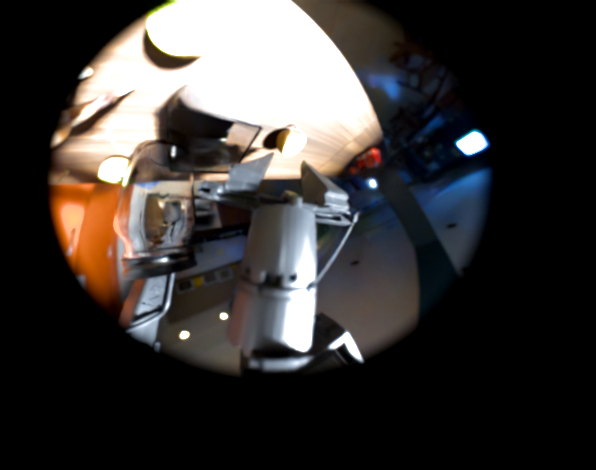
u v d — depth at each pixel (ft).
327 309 3.257
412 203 2.890
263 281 0.172
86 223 1.352
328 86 0.460
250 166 0.321
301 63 0.336
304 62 0.333
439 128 6.220
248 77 0.346
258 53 0.273
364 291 3.346
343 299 3.491
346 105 0.604
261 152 0.788
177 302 3.543
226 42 0.213
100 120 0.208
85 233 1.241
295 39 0.245
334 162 1.406
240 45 0.234
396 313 1.497
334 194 0.341
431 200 7.151
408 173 18.431
